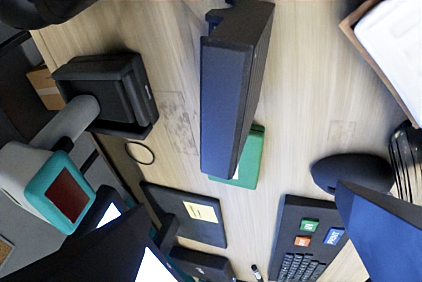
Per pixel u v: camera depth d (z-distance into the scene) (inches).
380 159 9.94
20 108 51.49
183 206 19.02
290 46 8.29
